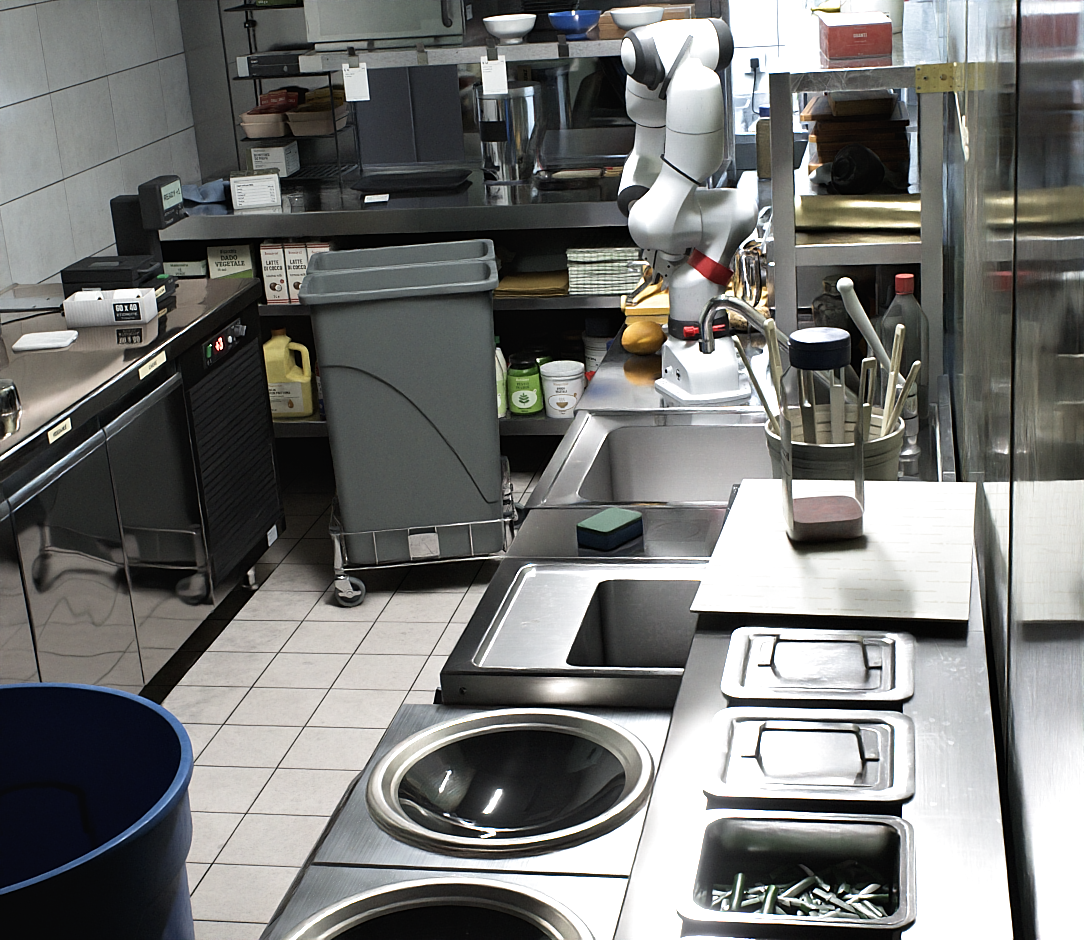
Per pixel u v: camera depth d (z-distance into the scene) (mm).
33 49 5016
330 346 4590
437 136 7104
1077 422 881
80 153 5297
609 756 2241
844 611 1791
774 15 7193
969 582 1838
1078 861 887
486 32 5616
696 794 1496
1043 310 1100
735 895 1391
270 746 4088
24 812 2675
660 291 4281
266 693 4356
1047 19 1058
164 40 5900
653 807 1481
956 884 1341
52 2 5129
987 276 1878
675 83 3337
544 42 5176
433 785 2242
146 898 2257
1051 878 1058
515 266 5847
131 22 5650
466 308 4572
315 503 5652
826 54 3358
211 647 4642
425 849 2046
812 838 1441
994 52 1704
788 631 1783
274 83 6039
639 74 3358
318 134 5818
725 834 1453
